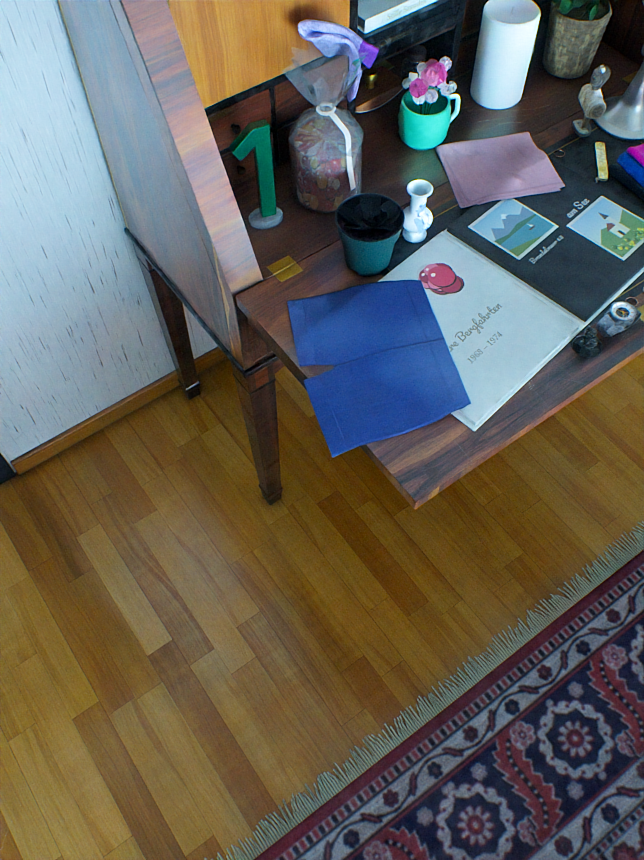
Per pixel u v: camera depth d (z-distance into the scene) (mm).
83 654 1751
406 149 1430
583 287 1231
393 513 1924
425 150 1428
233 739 1652
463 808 1571
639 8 1490
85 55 1239
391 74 1508
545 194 1343
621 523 1901
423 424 1112
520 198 1339
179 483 1977
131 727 1668
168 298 1759
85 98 1385
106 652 1753
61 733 1663
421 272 1253
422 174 1394
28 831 1566
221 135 1283
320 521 1916
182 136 1108
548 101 1498
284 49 1234
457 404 1115
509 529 1897
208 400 2109
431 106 1434
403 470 1079
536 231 1296
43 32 1260
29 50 1267
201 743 1649
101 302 1760
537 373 1162
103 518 1928
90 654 1751
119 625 1785
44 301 1658
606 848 1530
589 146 1427
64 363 1827
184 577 1844
